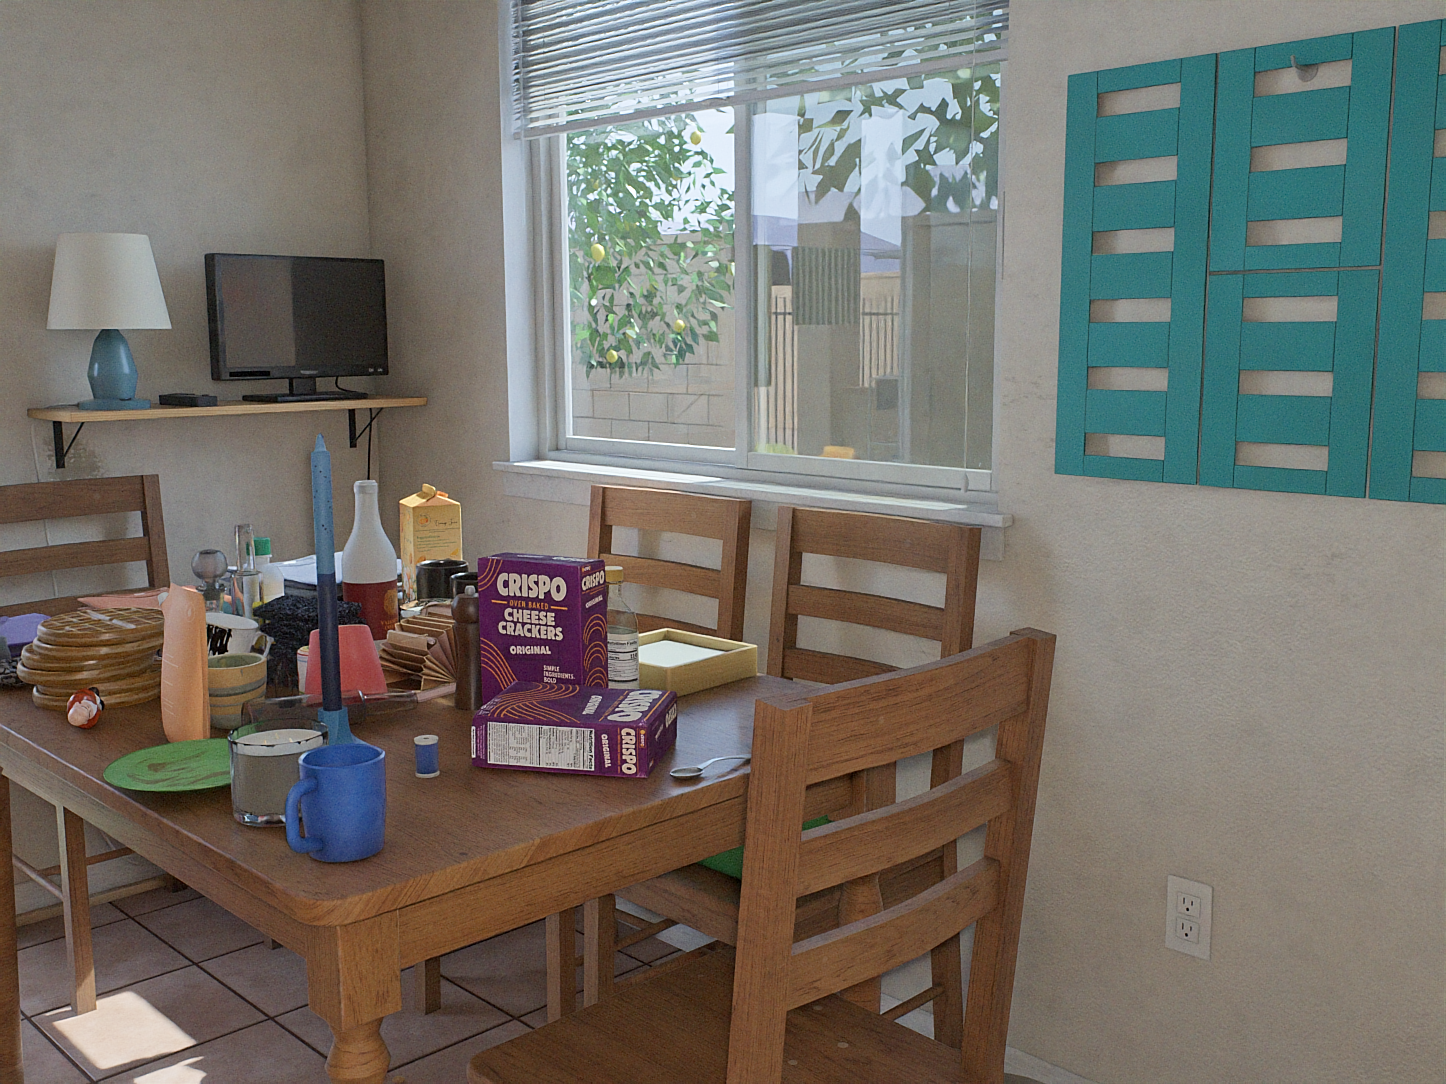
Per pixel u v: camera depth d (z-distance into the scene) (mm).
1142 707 2096
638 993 1730
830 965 1291
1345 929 1912
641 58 2761
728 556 2574
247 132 3247
